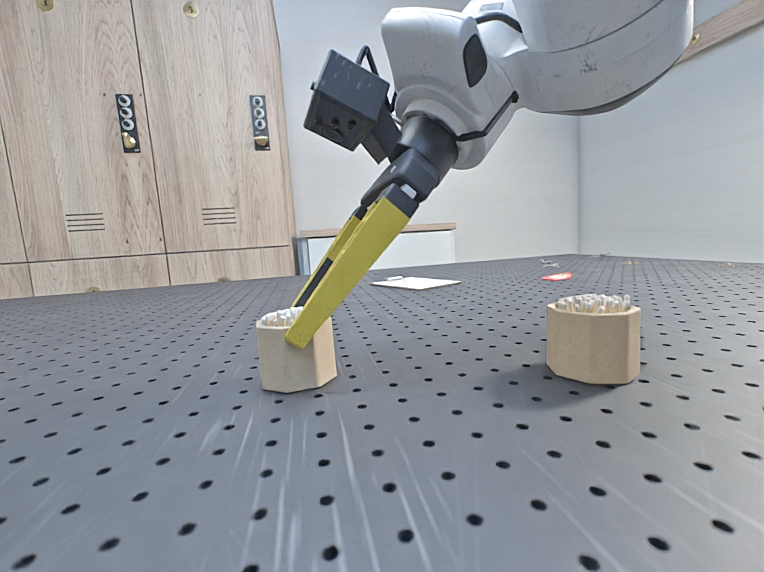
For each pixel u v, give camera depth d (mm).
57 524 140
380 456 171
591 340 229
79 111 1092
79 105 1090
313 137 1702
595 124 1849
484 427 190
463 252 1913
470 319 425
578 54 236
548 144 1935
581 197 1987
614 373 230
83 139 1102
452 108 270
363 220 251
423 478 154
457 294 596
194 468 170
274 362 248
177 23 1114
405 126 287
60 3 1052
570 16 220
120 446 194
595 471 151
